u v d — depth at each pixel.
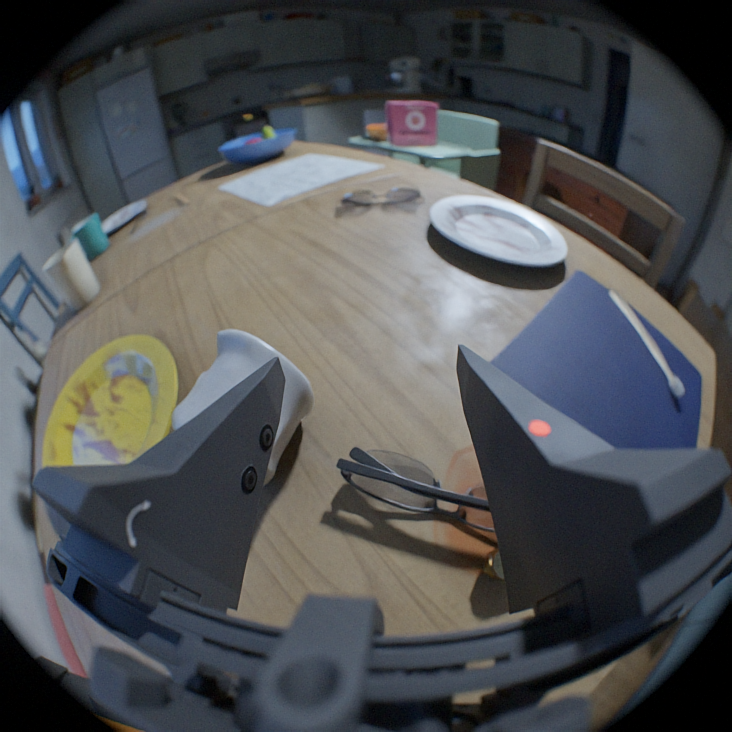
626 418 0.191
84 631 0.090
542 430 0.052
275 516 0.176
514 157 1.369
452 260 0.333
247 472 0.078
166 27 1.065
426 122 0.767
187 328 0.290
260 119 2.446
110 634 0.099
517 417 0.057
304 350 0.259
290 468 0.196
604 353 0.236
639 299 0.292
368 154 0.681
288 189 0.523
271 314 0.291
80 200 1.640
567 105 1.832
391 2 1.687
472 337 0.258
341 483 0.189
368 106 1.573
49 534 0.140
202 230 0.447
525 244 0.353
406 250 0.349
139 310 0.322
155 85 1.436
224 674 0.101
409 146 0.830
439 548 0.158
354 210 0.431
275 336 0.272
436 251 0.346
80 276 0.324
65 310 0.366
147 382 0.241
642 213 0.371
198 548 0.055
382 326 0.271
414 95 1.624
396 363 0.245
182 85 1.737
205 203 0.547
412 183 0.508
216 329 0.284
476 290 0.298
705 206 0.801
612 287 0.305
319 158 0.679
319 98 1.343
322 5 1.727
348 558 0.158
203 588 0.052
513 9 1.163
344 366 0.246
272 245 0.378
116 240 0.524
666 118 0.644
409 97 1.623
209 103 2.291
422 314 0.279
